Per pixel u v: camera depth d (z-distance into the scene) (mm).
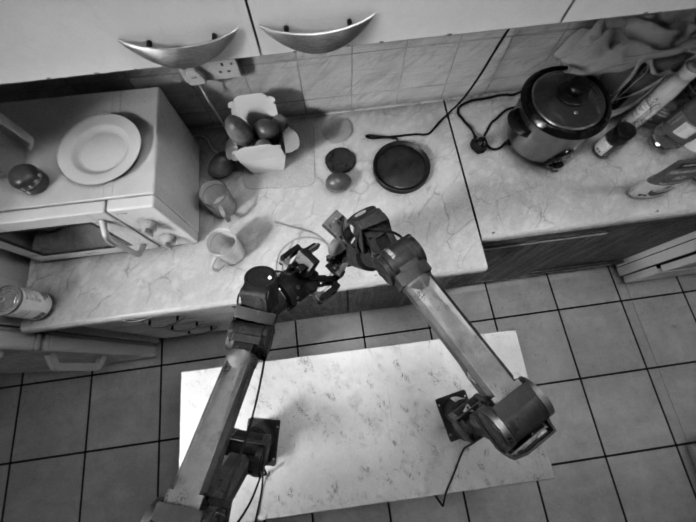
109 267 999
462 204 1054
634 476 1573
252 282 618
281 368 897
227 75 919
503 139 1125
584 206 1050
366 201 1059
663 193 1032
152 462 1600
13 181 737
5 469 1595
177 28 501
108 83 937
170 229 896
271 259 1003
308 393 879
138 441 1627
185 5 473
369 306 1600
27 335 1017
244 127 933
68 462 1602
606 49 930
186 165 982
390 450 838
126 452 1613
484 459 831
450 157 1105
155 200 785
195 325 1455
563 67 969
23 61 517
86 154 806
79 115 847
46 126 838
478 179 1080
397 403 870
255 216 1045
